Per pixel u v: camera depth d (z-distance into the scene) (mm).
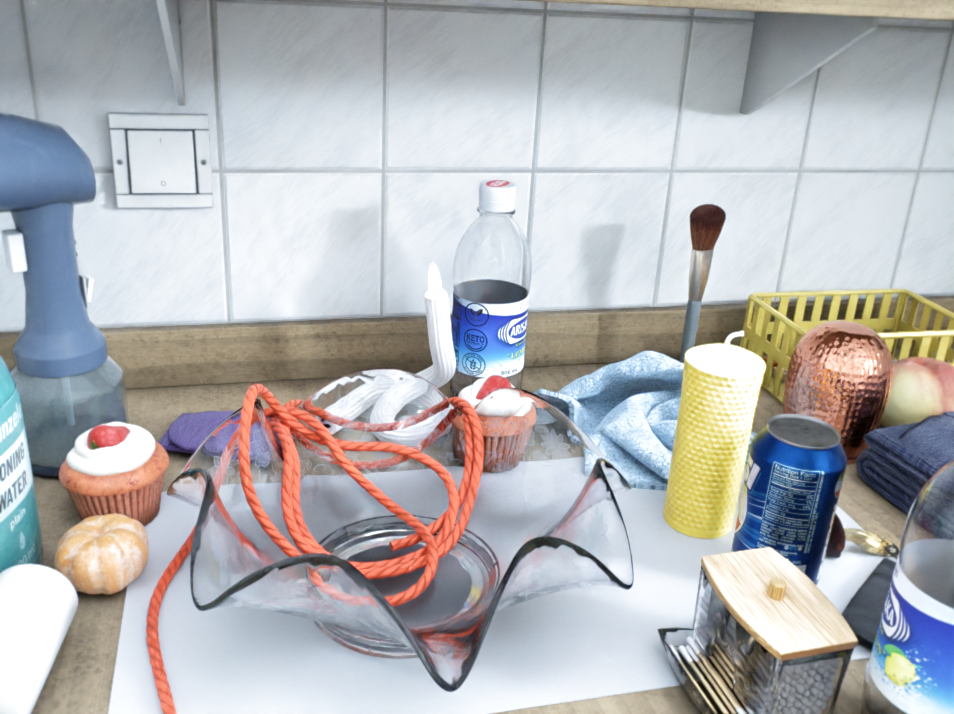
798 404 840
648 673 580
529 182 932
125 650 574
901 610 491
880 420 839
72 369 729
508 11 861
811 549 633
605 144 936
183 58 810
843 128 994
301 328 921
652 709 553
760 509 634
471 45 865
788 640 509
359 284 931
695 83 934
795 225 1027
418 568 637
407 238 924
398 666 574
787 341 939
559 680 570
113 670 559
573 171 939
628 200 966
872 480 805
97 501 663
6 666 493
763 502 630
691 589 661
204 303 900
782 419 648
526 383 965
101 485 657
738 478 708
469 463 693
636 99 925
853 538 699
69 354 725
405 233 922
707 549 707
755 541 643
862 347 807
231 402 890
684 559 693
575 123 920
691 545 711
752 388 672
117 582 607
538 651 593
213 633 592
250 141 851
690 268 927
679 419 707
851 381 805
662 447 794
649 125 939
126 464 663
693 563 689
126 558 610
